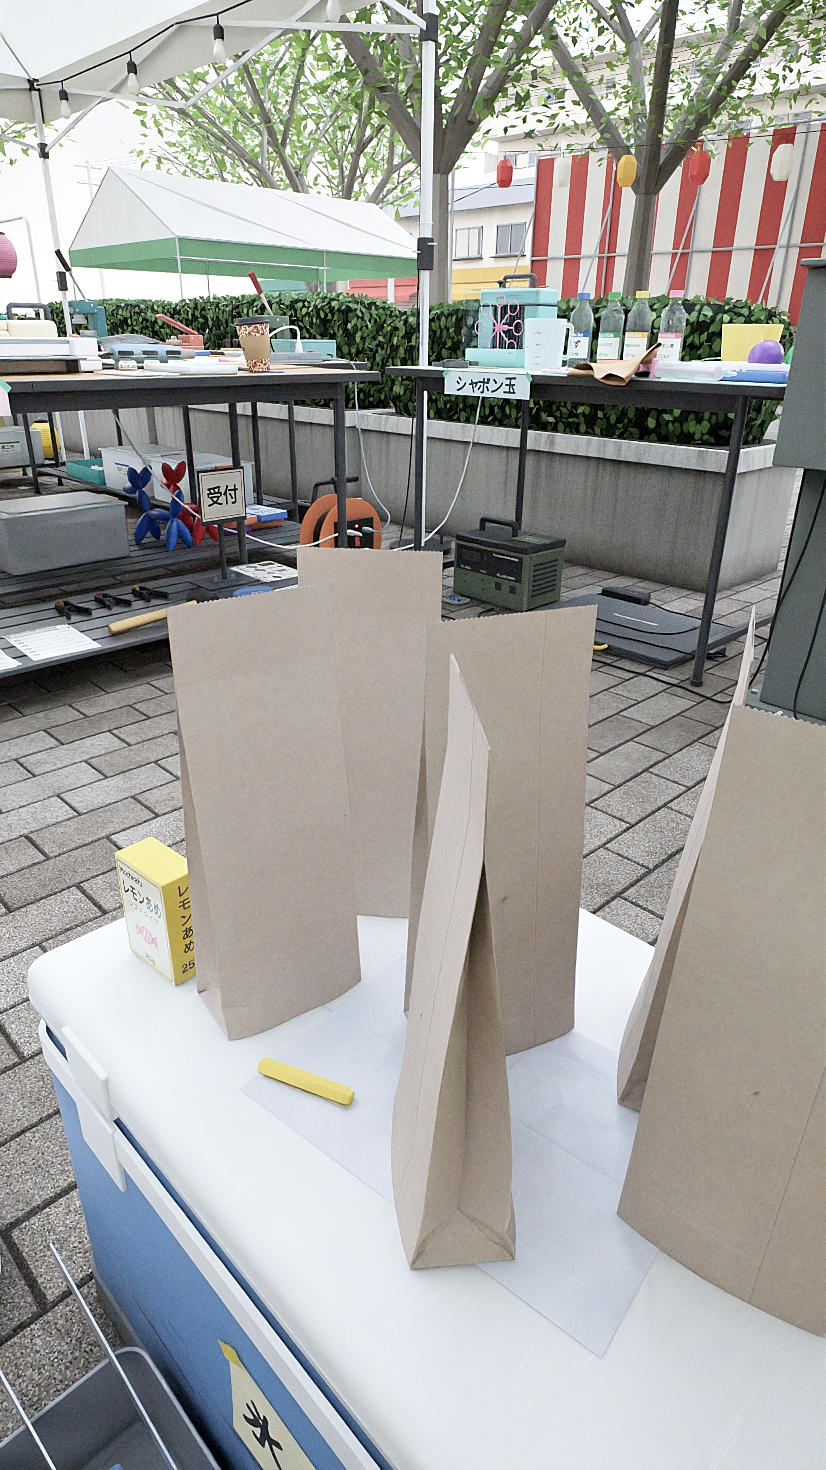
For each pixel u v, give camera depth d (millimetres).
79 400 1729
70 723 1876
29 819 1506
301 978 558
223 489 2371
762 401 2835
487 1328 388
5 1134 916
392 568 575
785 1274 386
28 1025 1060
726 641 2152
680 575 2937
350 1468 404
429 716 446
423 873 503
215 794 490
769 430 6733
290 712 506
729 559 2887
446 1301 399
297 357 2723
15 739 1800
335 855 549
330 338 3952
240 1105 499
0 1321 743
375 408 4092
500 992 520
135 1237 596
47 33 4042
